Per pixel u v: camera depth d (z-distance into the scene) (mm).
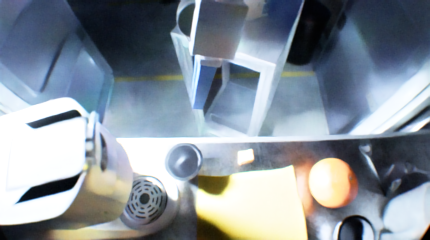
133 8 2476
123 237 335
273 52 677
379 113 933
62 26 1217
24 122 204
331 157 497
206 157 517
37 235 180
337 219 425
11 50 842
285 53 1119
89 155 182
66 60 1234
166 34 2186
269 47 690
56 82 1135
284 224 427
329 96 1490
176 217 451
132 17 2382
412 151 484
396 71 819
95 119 199
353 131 1157
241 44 704
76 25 1348
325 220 427
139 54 2058
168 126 1630
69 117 204
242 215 442
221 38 258
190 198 470
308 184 469
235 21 248
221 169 500
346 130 1215
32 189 167
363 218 372
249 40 712
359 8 1097
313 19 1470
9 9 808
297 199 450
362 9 1068
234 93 1453
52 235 192
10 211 156
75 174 174
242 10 241
